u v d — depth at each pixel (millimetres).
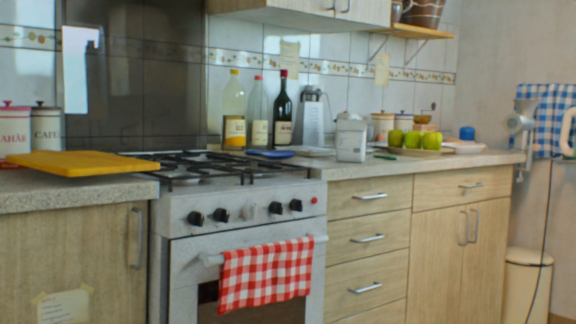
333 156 1986
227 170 1470
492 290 2457
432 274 2125
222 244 1344
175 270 1264
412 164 1895
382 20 2145
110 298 1256
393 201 1915
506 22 2886
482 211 2326
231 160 1677
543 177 2787
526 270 2606
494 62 2943
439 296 2174
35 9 1619
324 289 1728
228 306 1295
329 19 1998
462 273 2272
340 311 1790
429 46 2911
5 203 1050
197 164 1571
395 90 2764
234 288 1302
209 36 2015
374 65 2640
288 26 2229
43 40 1641
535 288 2611
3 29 1568
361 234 1820
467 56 3052
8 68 1588
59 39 1671
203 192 1306
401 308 2013
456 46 3076
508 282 2655
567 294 2730
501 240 2463
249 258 1322
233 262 1290
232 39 2083
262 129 2082
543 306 2637
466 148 2236
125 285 1277
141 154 1772
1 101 1585
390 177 1890
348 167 1682
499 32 2916
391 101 2753
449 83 3070
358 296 1843
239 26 2098
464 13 3053
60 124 1700
